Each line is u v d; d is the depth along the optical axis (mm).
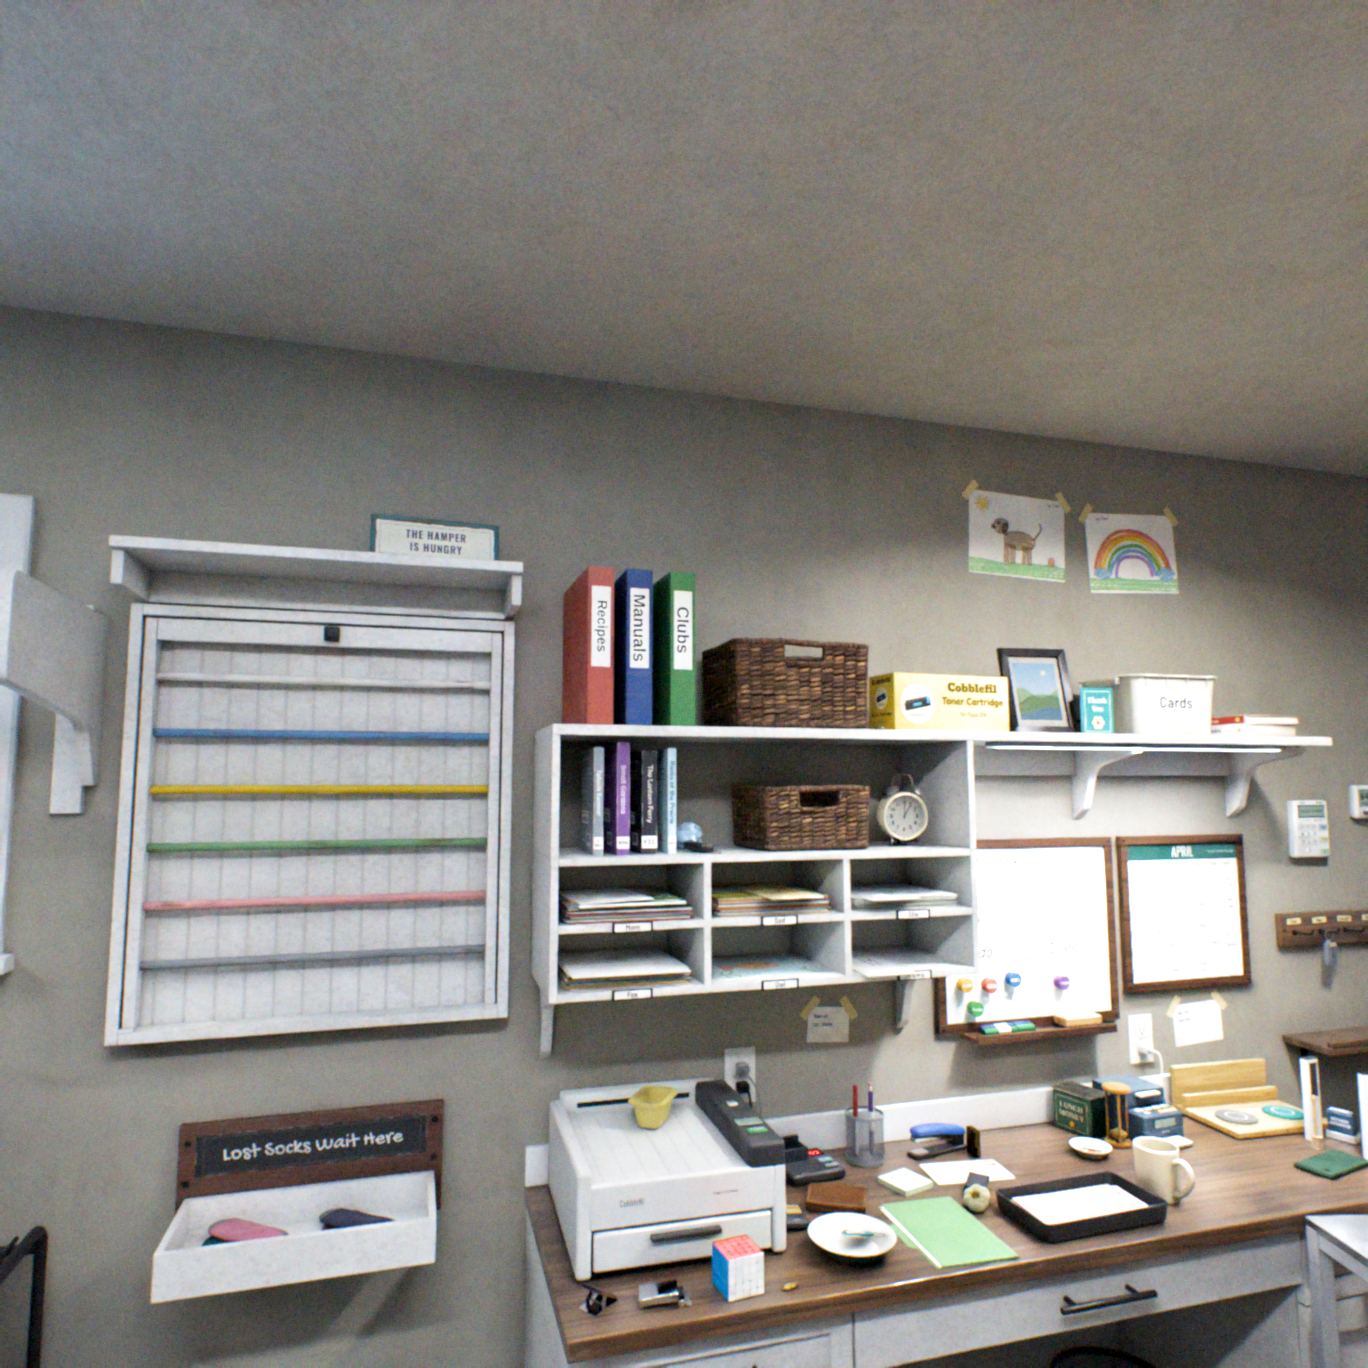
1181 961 2277
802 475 2120
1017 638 2244
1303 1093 2027
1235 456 2471
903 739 1830
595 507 1971
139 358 1742
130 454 1722
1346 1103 2396
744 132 1237
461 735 1798
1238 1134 2015
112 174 1322
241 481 1773
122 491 1712
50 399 1692
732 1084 1929
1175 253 1521
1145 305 1687
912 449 2211
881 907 1805
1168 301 1673
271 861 1712
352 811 1761
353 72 1132
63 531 1678
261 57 1109
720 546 2044
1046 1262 1518
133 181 1337
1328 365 1930
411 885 1779
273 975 1693
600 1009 1871
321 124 1222
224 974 1672
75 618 1518
